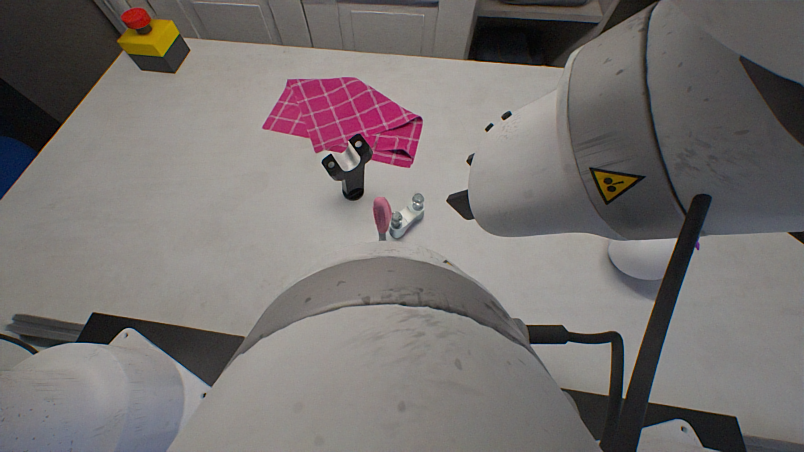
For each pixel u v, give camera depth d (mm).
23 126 1749
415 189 426
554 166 105
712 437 273
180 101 511
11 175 923
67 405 207
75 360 241
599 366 324
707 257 374
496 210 131
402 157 447
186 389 293
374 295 53
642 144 81
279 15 678
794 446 274
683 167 77
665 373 320
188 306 360
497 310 64
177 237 400
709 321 342
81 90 909
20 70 868
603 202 96
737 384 314
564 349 332
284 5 658
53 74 865
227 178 440
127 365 246
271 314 62
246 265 381
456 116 484
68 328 331
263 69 542
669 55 75
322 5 648
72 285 374
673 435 270
